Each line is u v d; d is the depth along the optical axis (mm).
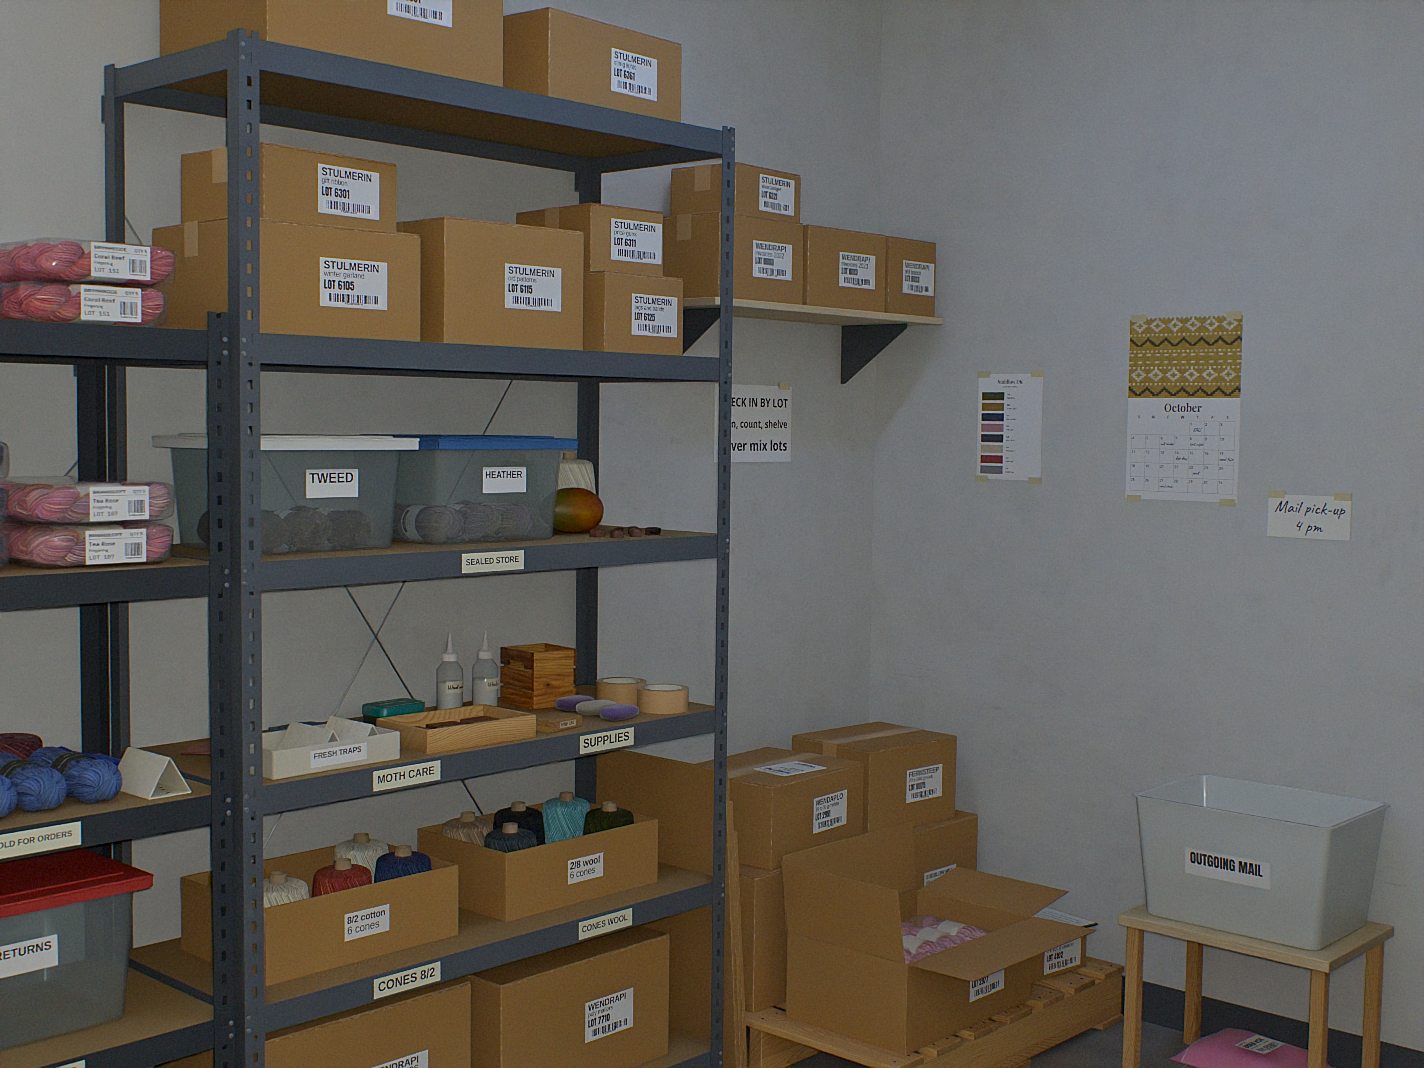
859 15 4649
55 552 2614
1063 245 4361
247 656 2818
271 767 2902
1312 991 3598
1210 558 4121
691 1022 3886
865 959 3714
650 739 3536
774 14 4392
